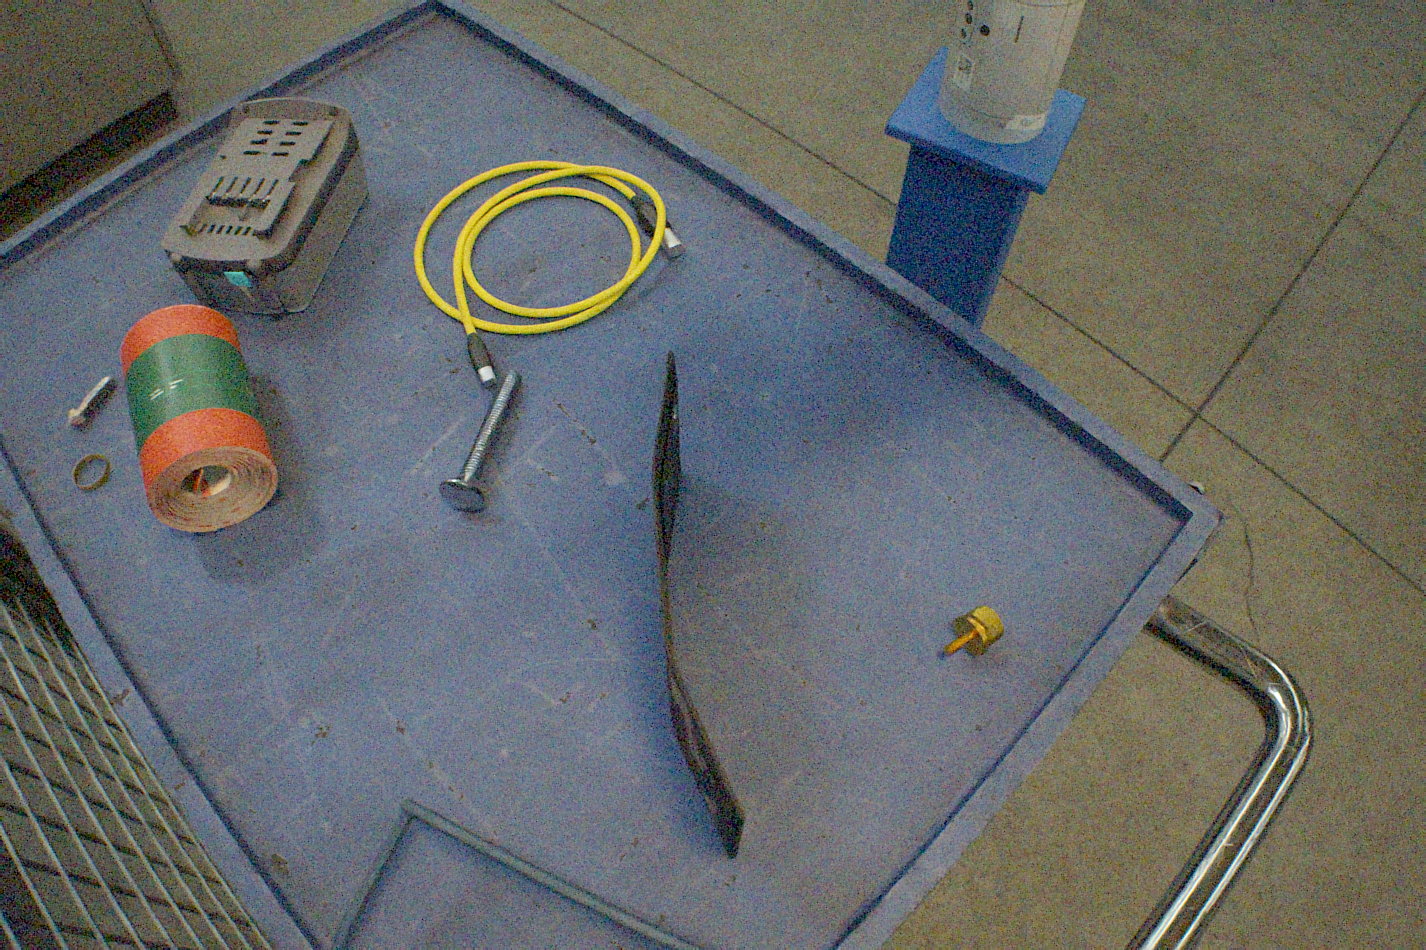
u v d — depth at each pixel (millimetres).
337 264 509
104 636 384
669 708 384
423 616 403
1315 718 1116
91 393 457
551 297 495
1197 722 1119
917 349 478
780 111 1704
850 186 1599
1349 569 1225
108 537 422
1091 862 1036
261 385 467
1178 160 1663
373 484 437
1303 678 1144
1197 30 1908
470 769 370
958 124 727
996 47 651
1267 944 975
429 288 493
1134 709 1130
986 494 434
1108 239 1546
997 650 396
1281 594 1207
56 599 390
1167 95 1770
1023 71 661
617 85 1745
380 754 372
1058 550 420
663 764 372
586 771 370
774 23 1857
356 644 396
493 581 412
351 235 521
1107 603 406
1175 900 330
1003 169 709
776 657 395
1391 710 1117
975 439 450
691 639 399
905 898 332
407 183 542
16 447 449
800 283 500
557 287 498
